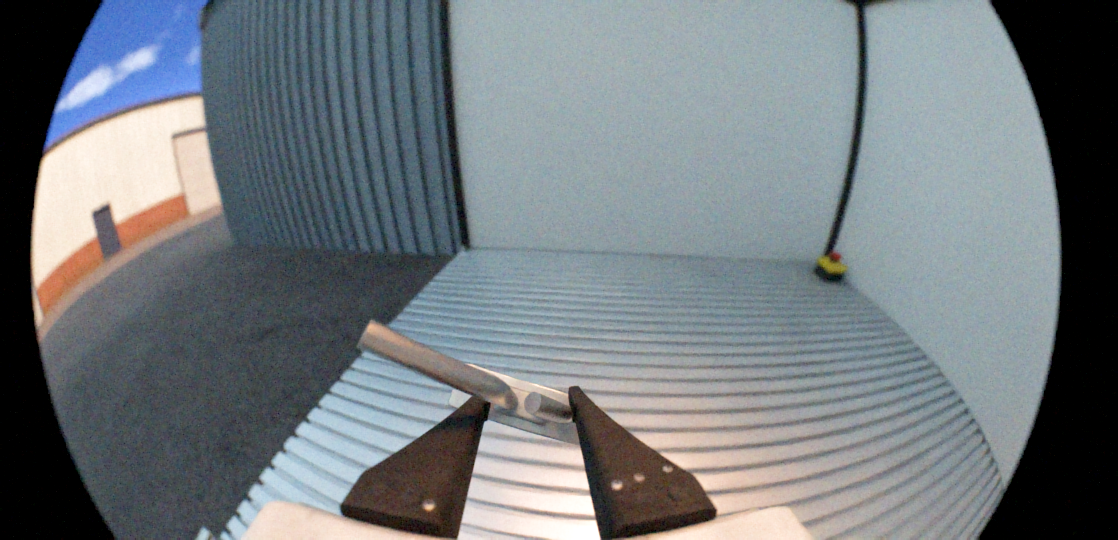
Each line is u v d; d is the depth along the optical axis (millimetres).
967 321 208
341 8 1694
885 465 185
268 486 222
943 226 288
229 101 2178
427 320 559
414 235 2571
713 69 578
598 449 77
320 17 1714
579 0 555
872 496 160
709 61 572
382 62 1909
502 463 299
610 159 726
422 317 568
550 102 683
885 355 364
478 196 827
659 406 365
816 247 721
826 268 634
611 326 534
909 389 268
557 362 454
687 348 466
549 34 605
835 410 296
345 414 345
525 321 556
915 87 292
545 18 587
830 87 515
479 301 625
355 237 2724
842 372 362
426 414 359
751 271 712
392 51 1860
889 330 415
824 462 233
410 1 1656
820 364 384
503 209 834
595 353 470
